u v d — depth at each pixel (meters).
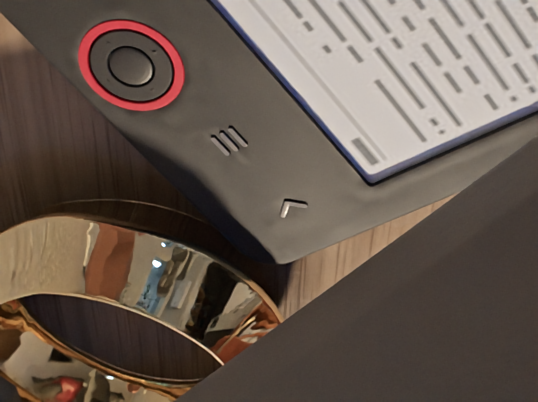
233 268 0.200
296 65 0.172
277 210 0.195
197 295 0.196
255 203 0.195
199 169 0.191
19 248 0.197
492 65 0.166
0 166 0.211
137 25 0.168
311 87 0.175
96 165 0.206
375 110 0.176
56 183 0.212
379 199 0.189
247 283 0.201
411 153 0.182
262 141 0.183
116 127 0.186
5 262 0.199
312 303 0.050
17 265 0.196
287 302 0.228
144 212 0.207
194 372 0.254
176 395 0.254
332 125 0.180
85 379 0.253
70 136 0.201
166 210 0.211
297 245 0.202
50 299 0.241
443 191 0.185
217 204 0.197
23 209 0.220
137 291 0.192
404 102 0.174
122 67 0.175
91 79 0.178
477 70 0.167
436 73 0.169
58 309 0.244
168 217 0.208
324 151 0.183
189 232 0.204
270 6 0.164
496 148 0.176
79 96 0.193
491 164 0.179
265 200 0.194
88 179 0.210
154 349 0.249
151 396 0.255
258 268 0.221
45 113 0.198
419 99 0.173
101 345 0.252
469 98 0.171
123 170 0.206
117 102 0.181
